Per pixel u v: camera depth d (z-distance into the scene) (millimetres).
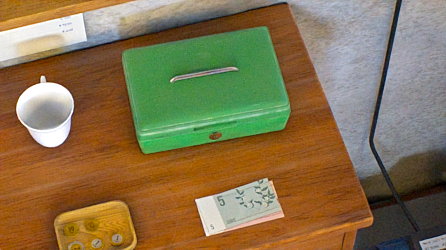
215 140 1845
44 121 1879
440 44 2249
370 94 2343
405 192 2775
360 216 1764
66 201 1812
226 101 1795
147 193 1811
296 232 1757
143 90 1816
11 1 1562
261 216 1774
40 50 1937
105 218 1787
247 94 1800
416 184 2753
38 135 1806
